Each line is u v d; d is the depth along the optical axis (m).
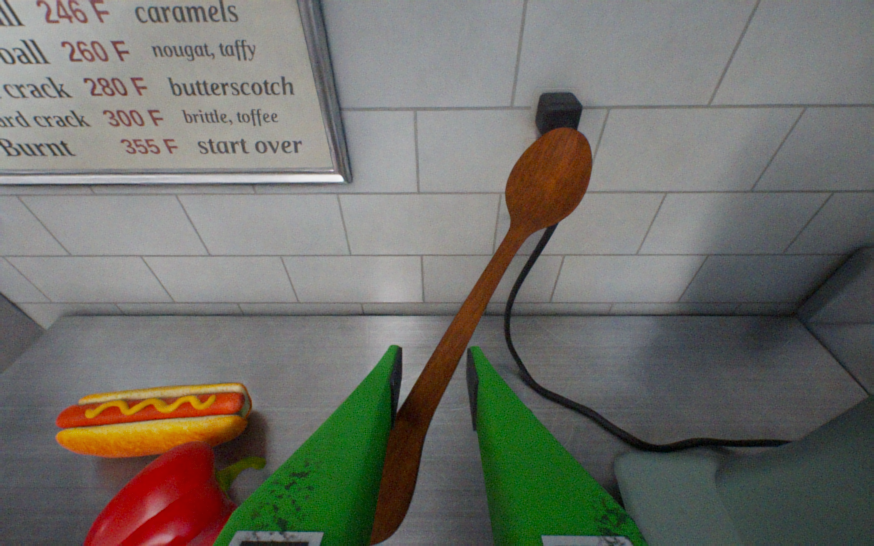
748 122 0.289
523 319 0.433
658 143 0.302
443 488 0.302
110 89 0.273
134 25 0.245
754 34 0.249
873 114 0.284
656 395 0.361
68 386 0.375
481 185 0.330
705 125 0.291
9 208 0.352
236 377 0.380
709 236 0.367
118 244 0.381
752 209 0.345
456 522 0.285
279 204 0.346
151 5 0.238
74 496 0.301
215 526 0.251
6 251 0.389
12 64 0.262
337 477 0.065
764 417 0.343
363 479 0.068
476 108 0.284
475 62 0.262
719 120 0.289
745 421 0.341
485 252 0.384
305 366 0.389
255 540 0.053
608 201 0.340
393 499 0.110
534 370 0.383
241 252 0.387
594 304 0.438
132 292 0.431
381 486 0.112
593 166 0.316
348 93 0.278
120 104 0.280
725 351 0.397
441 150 0.308
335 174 0.315
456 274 0.406
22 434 0.339
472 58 0.261
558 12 0.242
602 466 0.313
